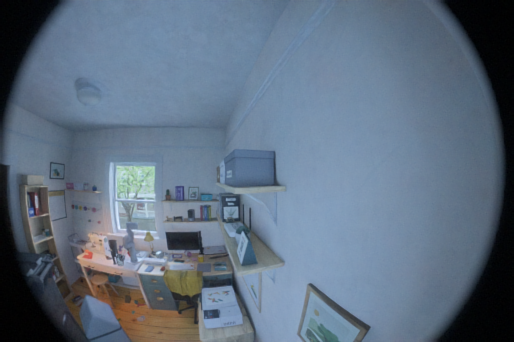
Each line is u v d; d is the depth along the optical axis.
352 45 0.217
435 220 0.096
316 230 0.369
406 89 0.136
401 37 0.105
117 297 1.097
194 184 2.137
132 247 1.385
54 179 0.963
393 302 0.113
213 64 0.892
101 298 0.826
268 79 0.662
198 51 0.742
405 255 0.131
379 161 0.208
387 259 0.162
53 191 0.916
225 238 0.785
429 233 0.101
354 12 0.171
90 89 0.669
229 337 0.698
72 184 1.281
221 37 0.650
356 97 0.245
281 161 0.580
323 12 0.248
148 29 0.463
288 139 0.528
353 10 0.170
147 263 1.409
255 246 0.682
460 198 0.060
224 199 1.135
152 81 0.951
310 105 0.399
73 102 0.753
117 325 0.413
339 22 0.224
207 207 2.026
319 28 0.298
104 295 0.986
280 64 0.534
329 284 0.283
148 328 0.821
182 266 1.546
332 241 0.307
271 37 0.623
